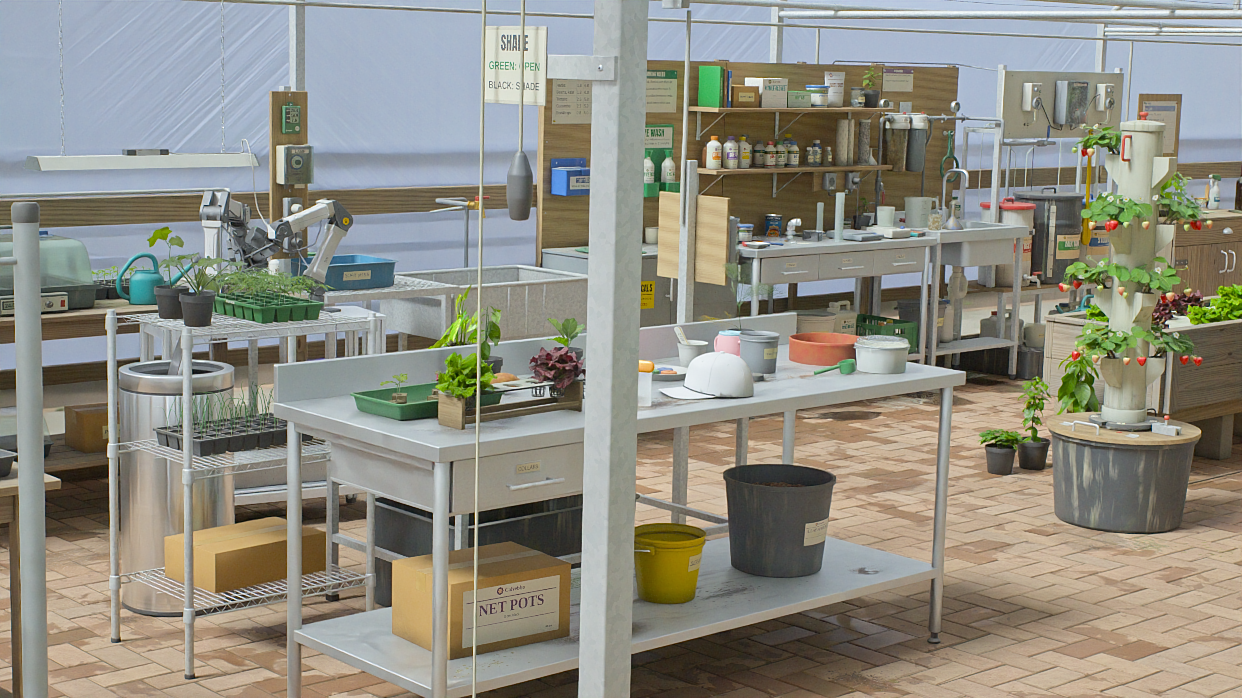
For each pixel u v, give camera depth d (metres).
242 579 5.668
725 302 9.526
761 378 5.577
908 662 5.787
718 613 5.392
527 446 4.724
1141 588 6.683
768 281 9.605
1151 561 7.061
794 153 10.101
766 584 5.703
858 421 9.670
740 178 10.141
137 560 6.050
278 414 5.051
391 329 8.483
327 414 4.912
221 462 5.506
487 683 4.774
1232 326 8.668
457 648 4.921
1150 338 7.505
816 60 10.515
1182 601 6.537
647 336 5.916
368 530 5.821
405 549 6.084
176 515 6.004
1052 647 5.976
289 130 7.700
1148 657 5.896
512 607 5.012
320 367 5.127
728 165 9.808
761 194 10.263
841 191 10.688
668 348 5.983
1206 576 6.866
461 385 4.747
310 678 5.498
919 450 8.978
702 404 5.191
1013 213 11.204
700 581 5.718
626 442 2.464
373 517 5.817
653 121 9.671
